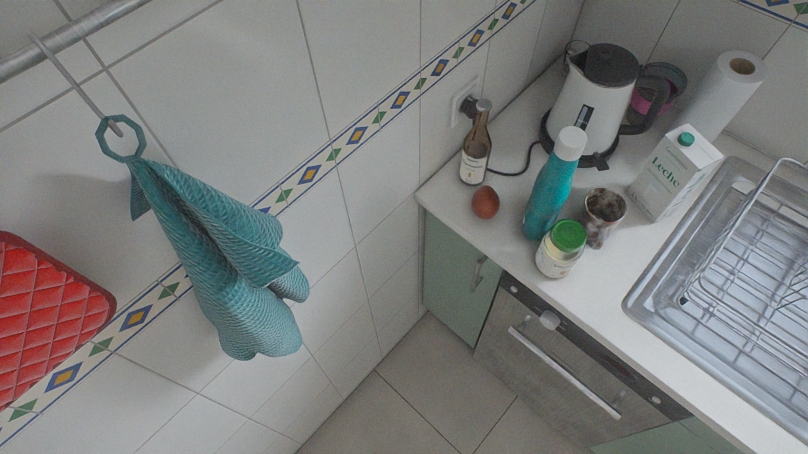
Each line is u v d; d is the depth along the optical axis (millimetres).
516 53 1023
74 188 438
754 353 864
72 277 422
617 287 928
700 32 1006
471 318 1440
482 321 1390
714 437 911
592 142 1014
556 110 1030
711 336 881
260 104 551
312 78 591
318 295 993
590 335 955
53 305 423
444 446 1622
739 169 1054
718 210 1012
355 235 956
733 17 946
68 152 414
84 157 428
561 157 793
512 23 922
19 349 424
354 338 1356
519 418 1659
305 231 799
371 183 876
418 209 1134
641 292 919
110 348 604
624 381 983
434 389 1715
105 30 379
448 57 813
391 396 1707
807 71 920
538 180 874
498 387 1712
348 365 1474
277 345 640
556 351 1133
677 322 895
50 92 375
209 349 790
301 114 616
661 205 946
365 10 590
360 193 867
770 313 899
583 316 902
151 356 680
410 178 993
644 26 1081
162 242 564
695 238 978
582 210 924
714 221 999
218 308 506
